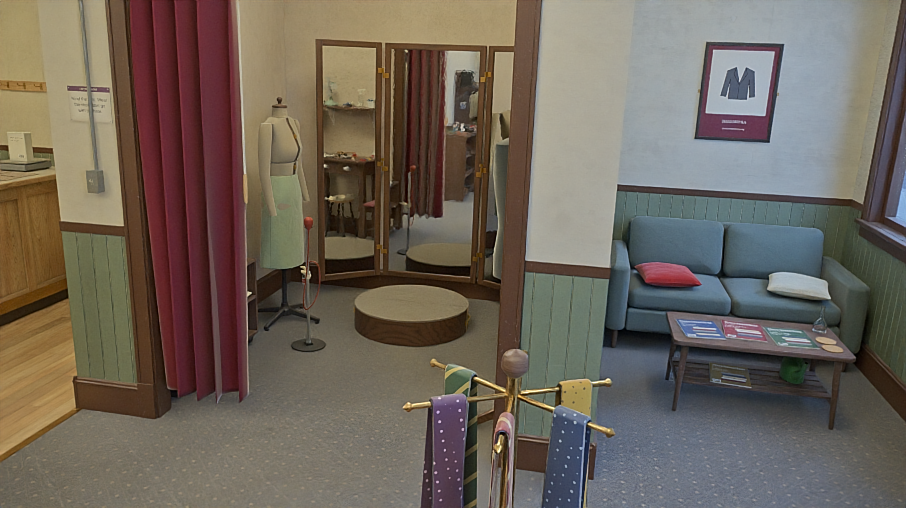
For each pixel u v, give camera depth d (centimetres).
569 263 297.7
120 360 354.2
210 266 324.8
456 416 97.3
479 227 549.6
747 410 390.5
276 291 563.8
